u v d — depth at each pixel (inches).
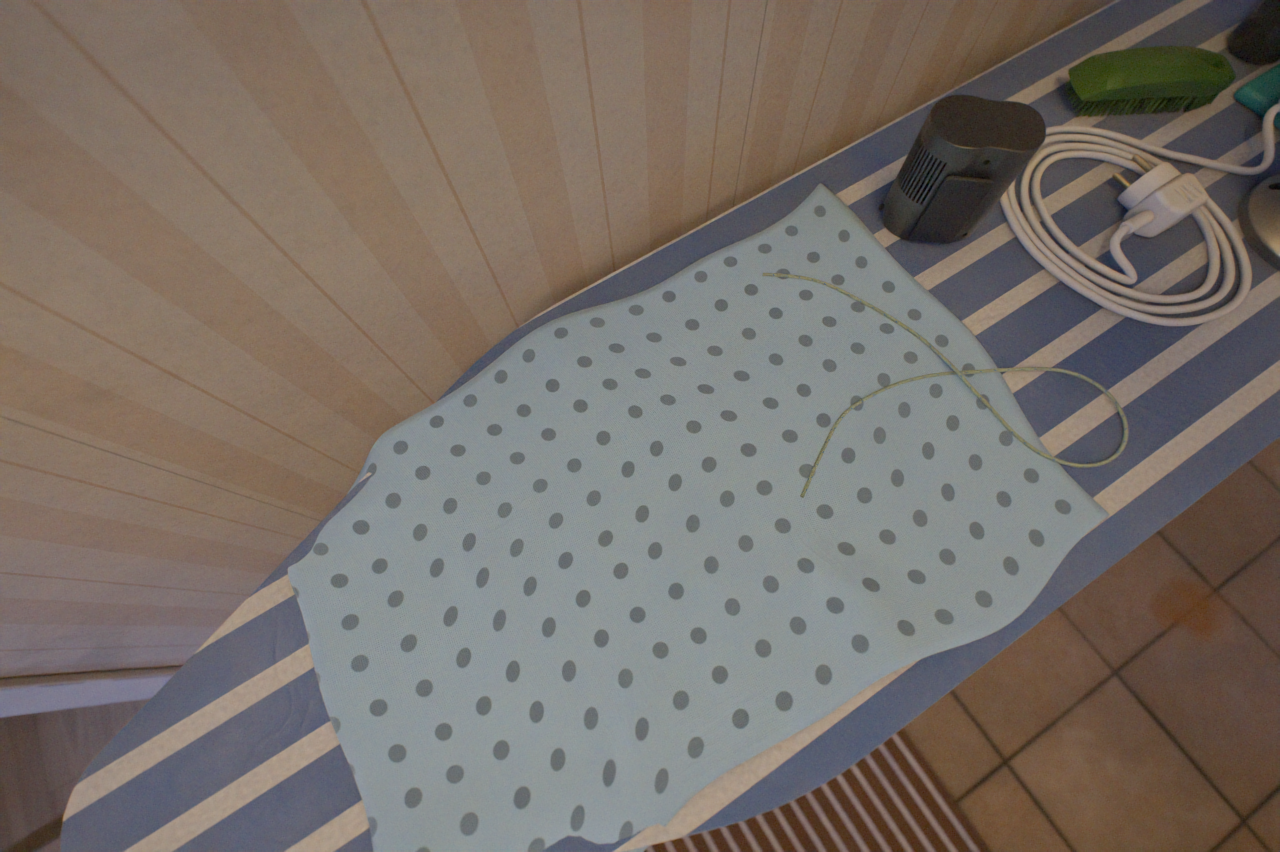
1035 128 14.59
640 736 12.95
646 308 17.19
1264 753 41.96
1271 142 17.94
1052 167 18.70
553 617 14.10
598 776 12.81
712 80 15.78
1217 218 17.62
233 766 13.20
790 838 40.85
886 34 18.31
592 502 15.12
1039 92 19.92
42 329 11.34
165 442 15.57
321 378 16.89
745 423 15.78
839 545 14.46
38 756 44.60
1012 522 14.54
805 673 13.42
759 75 16.64
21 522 15.07
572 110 14.04
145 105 9.34
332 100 10.84
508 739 13.16
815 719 13.06
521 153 14.25
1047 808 41.19
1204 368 15.96
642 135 16.02
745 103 17.29
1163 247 17.44
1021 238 17.54
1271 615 45.31
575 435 15.82
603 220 18.10
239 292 13.08
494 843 12.35
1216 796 41.11
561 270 19.01
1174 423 15.41
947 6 18.86
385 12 10.14
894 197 17.12
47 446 13.61
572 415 16.04
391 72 11.01
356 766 13.04
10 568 16.23
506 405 16.19
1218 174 18.37
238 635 14.25
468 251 15.98
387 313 16.21
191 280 12.21
